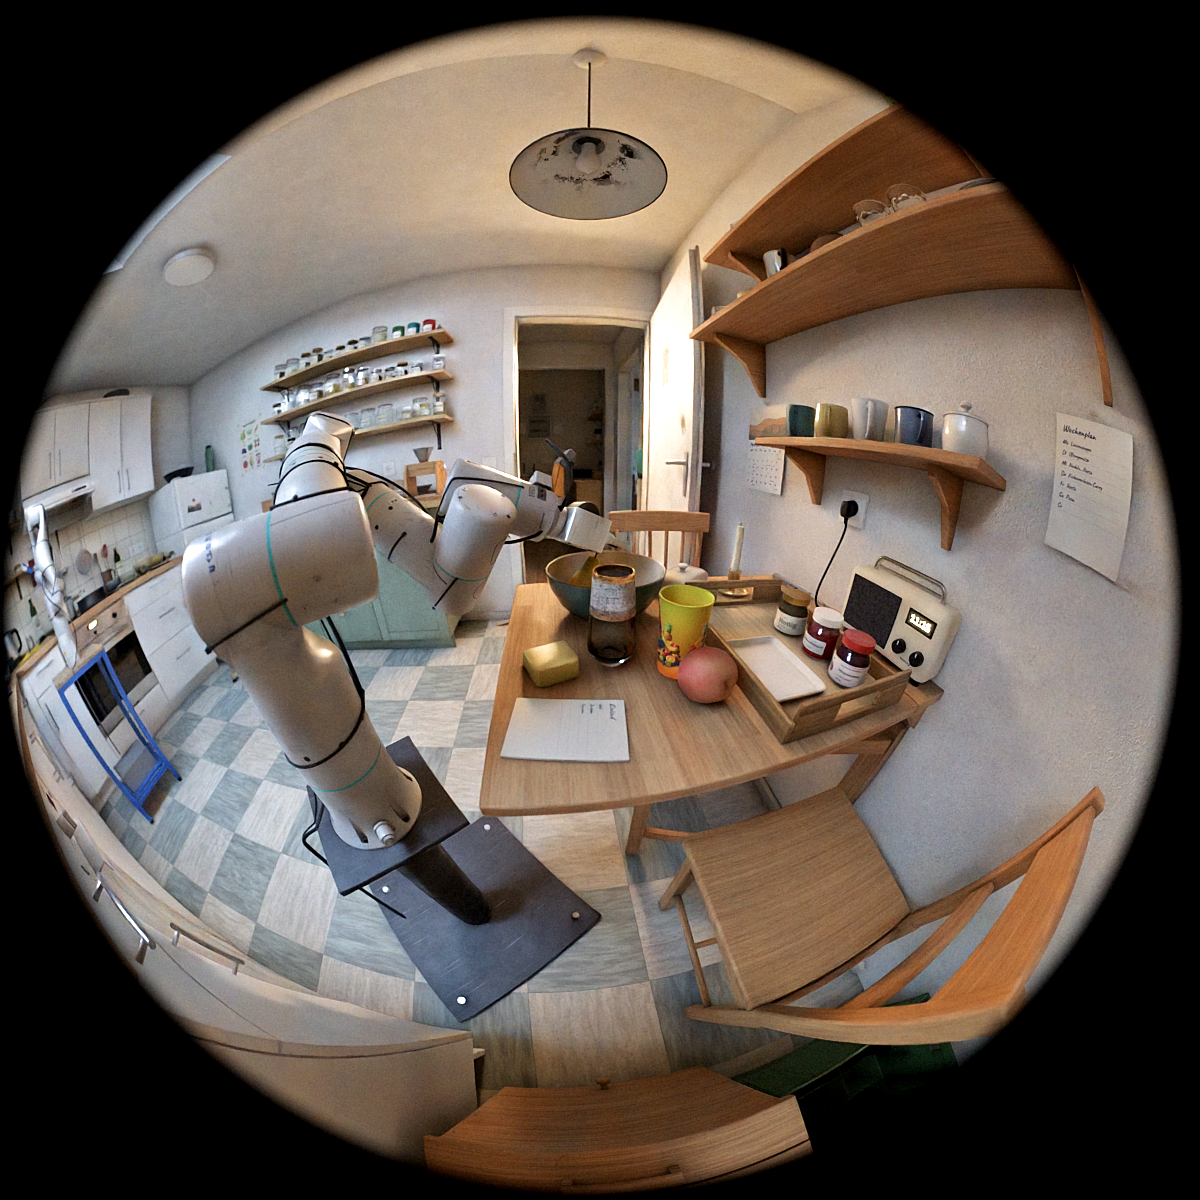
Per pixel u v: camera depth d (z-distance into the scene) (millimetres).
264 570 184
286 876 525
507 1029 316
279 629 215
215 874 363
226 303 485
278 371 1221
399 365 1397
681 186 572
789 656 500
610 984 455
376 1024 154
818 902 321
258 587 182
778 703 368
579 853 834
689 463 1162
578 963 512
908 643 414
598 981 464
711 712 413
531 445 4036
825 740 342
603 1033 322
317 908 479
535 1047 276
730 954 281
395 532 462
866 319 385
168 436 878
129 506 641
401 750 478
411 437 1672
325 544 221
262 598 187
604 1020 358
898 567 461
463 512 407
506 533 461
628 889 719
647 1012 373
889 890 283
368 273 958
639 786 314
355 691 315
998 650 263
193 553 140
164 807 414
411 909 582
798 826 474
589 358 2865
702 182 522
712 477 1318
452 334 1431
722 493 1252
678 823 920
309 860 616
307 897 496
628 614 470
